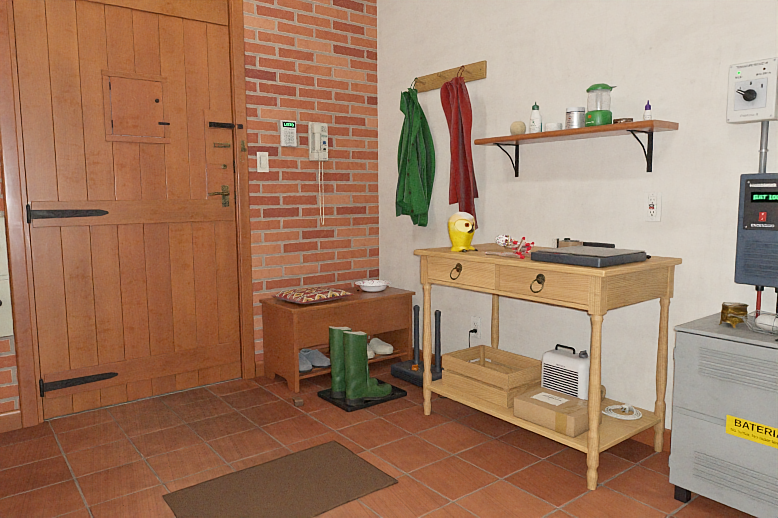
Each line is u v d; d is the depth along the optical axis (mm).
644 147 2318
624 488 2034
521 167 2820
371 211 3746
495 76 2910
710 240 2142
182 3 2906
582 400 2266
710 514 1864
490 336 3066
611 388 2514
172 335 3026
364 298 3274
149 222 2893
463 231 2514
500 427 2573
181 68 2944
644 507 1909
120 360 2875
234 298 3223
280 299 3266
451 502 1954
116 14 2739
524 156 2800
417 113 3235
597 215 2508
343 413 2751
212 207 3087
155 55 2862
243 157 3156
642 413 2333
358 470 2169
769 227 1874
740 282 1958
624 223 2410
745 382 1731
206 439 2473
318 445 2382
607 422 2245
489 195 2999
